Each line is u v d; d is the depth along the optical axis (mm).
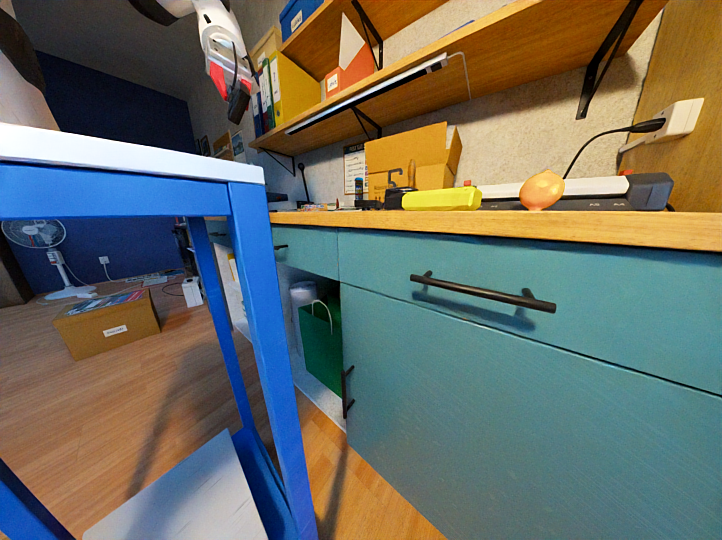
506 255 227
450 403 323
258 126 1016
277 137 1008
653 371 173
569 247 192
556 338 215
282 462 238
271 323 185
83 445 614
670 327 161
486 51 461
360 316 416
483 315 259
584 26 383
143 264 2416
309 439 660
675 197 320
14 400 752
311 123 820
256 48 970
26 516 274
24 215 78
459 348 291
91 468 557
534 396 242
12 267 1588
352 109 723
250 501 358
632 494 200
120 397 792
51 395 785
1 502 254
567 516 246
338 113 768
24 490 279
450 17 644
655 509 190
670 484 179
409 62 506
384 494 525
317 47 829
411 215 276
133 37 1538
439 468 373
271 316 183
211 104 2028
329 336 679
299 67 915
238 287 1090
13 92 137
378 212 310
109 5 1272
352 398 512
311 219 422
